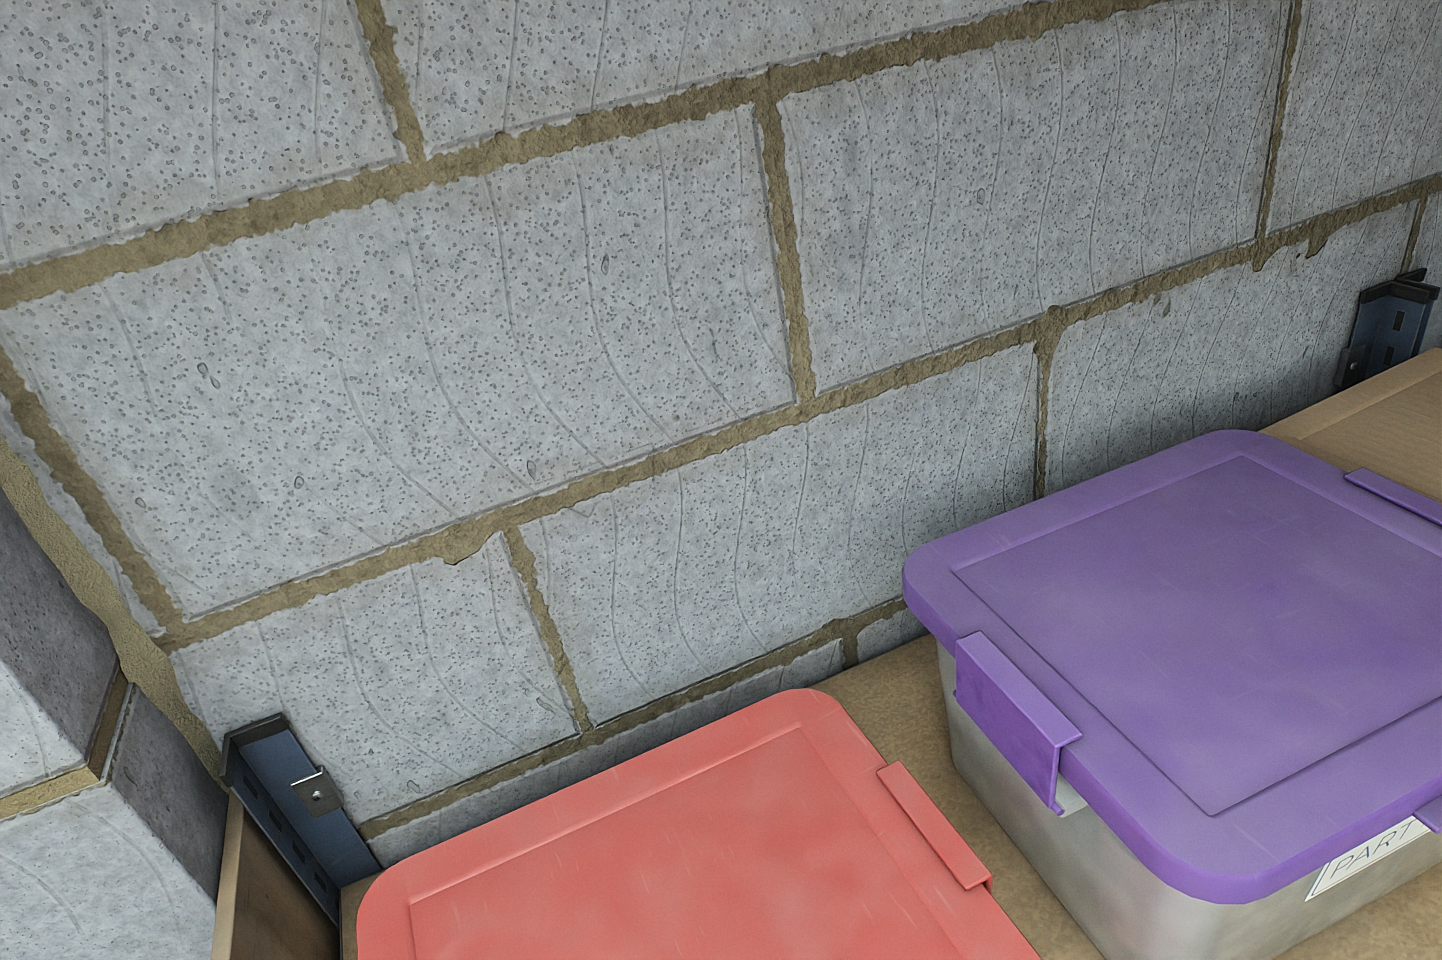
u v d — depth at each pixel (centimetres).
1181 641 47.1
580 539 60.0
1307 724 41.2
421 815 66.4
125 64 38.6
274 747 57.8
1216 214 68.1
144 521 48.5
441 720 62.9
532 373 53.1
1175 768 40.6
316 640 56.1
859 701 72.1
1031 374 68.6
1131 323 70.1
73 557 47.4
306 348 47.5
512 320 51.1
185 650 53.0
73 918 46.8
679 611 66.4
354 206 45.1
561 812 53.4
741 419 60.4
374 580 55.6
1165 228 66.7
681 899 47.3
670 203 51.3
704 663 70.0
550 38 44.8
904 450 67.3
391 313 48.3
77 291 42.1
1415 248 79.7
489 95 45.0
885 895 45.3
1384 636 44.6
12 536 43.5
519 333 51.6
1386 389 68.3
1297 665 44.2
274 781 59.1
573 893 48.8
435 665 60.4
